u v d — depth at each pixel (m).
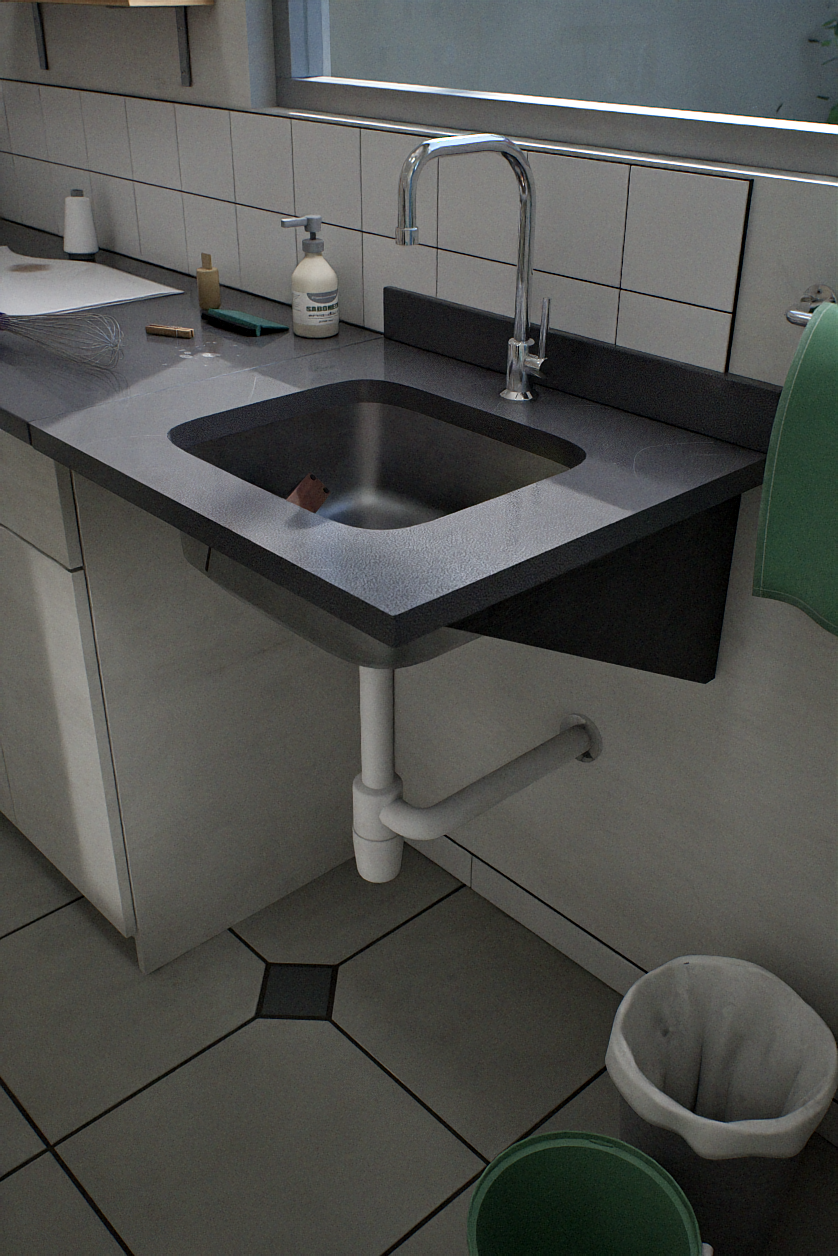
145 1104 1.590
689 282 1.272
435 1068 1.643
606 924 1.741
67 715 1.622
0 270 1.994
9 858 2.029
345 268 1.683
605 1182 1.306
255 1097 1.600
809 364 1.090
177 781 1.694
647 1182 1.270
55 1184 1.485
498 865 1.894
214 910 1.844
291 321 1.729
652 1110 1.274
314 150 1.650
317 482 1.429
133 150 1.988
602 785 1.649
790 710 1.368
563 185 1.354
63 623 1.525
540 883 1.827
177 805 1.711
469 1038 1.690
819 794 1.376
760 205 1.191
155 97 1.905
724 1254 1.367
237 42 1.710
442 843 1.982
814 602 1.156
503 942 1.858
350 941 1.858
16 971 1.800
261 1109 1.583
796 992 1.505
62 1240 1.419
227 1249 1.410
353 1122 1.566
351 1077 1.630
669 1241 1.250
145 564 1.521
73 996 1.756
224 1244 1.416
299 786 1.875
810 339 1.091
